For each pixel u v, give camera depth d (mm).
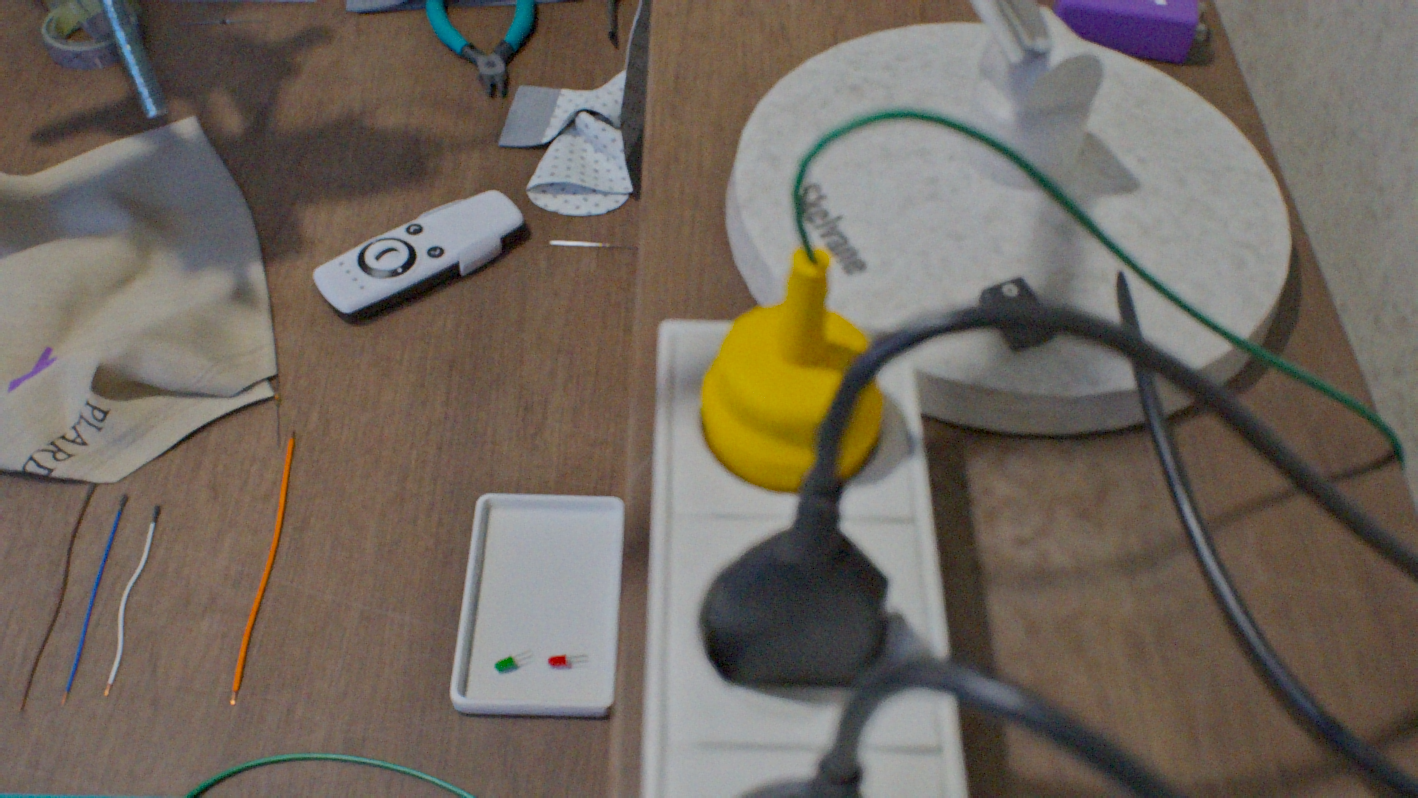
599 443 686
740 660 263
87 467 659
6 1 907
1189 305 291
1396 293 415
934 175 376
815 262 260
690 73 443
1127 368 344
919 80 410
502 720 588
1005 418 345
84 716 583
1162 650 312
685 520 281
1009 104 358
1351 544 333
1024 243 362
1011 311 200
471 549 630
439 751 578
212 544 640
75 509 650
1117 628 315
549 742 582
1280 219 383
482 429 690
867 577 247
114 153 810
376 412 694
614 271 765
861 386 208
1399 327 413
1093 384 341
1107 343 206
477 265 756
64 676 594
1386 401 419
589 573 634
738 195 382
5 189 772
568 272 763
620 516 644
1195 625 316
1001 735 297
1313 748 297
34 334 692
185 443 678
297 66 873
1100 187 375
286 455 675
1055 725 158
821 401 273
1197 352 349
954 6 472
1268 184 392
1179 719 301
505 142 829
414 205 794
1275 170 422
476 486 667
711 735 250
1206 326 297
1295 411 359
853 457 284
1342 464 348
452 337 729
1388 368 419
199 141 820
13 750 572
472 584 618
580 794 568
